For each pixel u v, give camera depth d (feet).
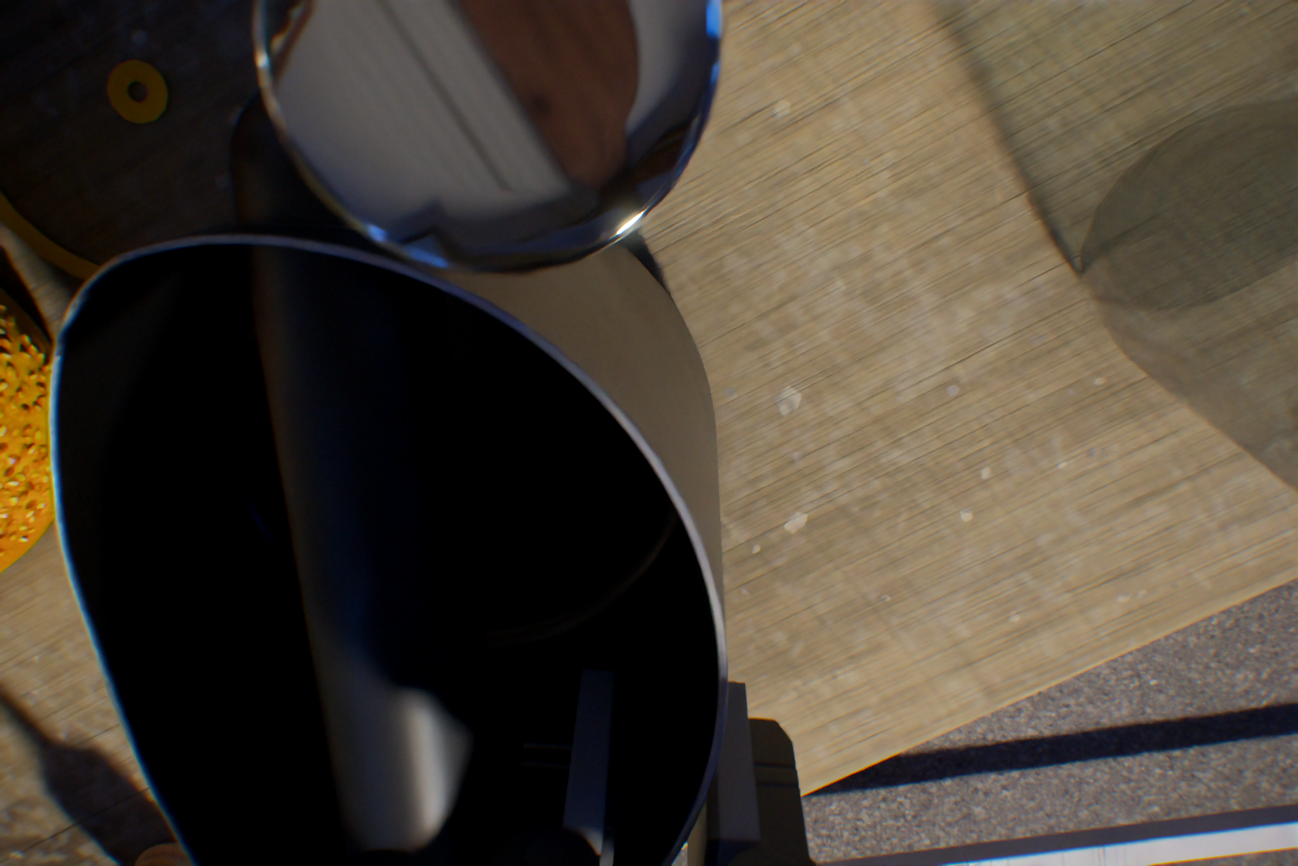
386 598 0.530
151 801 0.916
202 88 0.755
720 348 0.790
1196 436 0.793
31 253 0.792
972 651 0.847
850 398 0.796
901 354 0.785
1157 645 4.061
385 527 0.521
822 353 0.788
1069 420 0.794
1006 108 0.736
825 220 0.762
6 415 0.744
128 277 0.540
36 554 0.858
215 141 0.764
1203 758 4.181
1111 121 0.736
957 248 0.763
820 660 0.855
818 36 0.729
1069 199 0.751
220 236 0.449
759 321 0.783
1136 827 3.848
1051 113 0.736
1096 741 4.180
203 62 0.750
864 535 0.825
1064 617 0.836
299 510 0.527
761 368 0.793
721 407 0.802
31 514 0.778
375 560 0.524
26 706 0.896
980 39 0.725
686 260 0.773
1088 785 4.234
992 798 4.267
